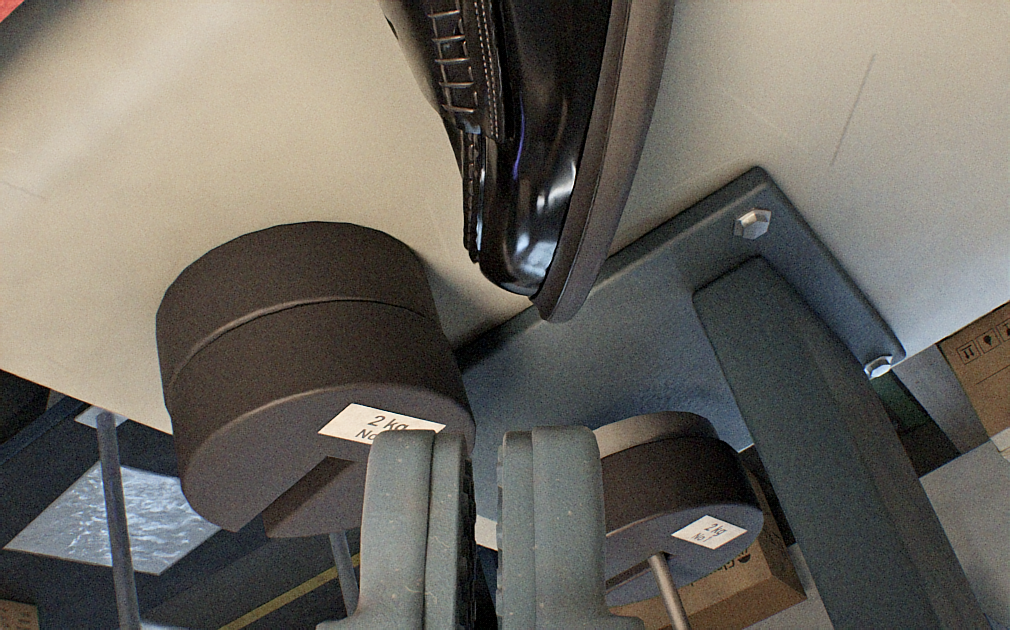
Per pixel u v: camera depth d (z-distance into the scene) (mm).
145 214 363
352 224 395
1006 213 514
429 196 396
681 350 506
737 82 391
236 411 351
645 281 453
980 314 592
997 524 2694
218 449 360
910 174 465
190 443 362
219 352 365
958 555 2721
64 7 291
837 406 419
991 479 2741
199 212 370
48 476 1587
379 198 389
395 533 120
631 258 445
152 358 426
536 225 284
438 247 420
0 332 389
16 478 1568
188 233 377
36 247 361
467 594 122
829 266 483
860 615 384
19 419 1797
